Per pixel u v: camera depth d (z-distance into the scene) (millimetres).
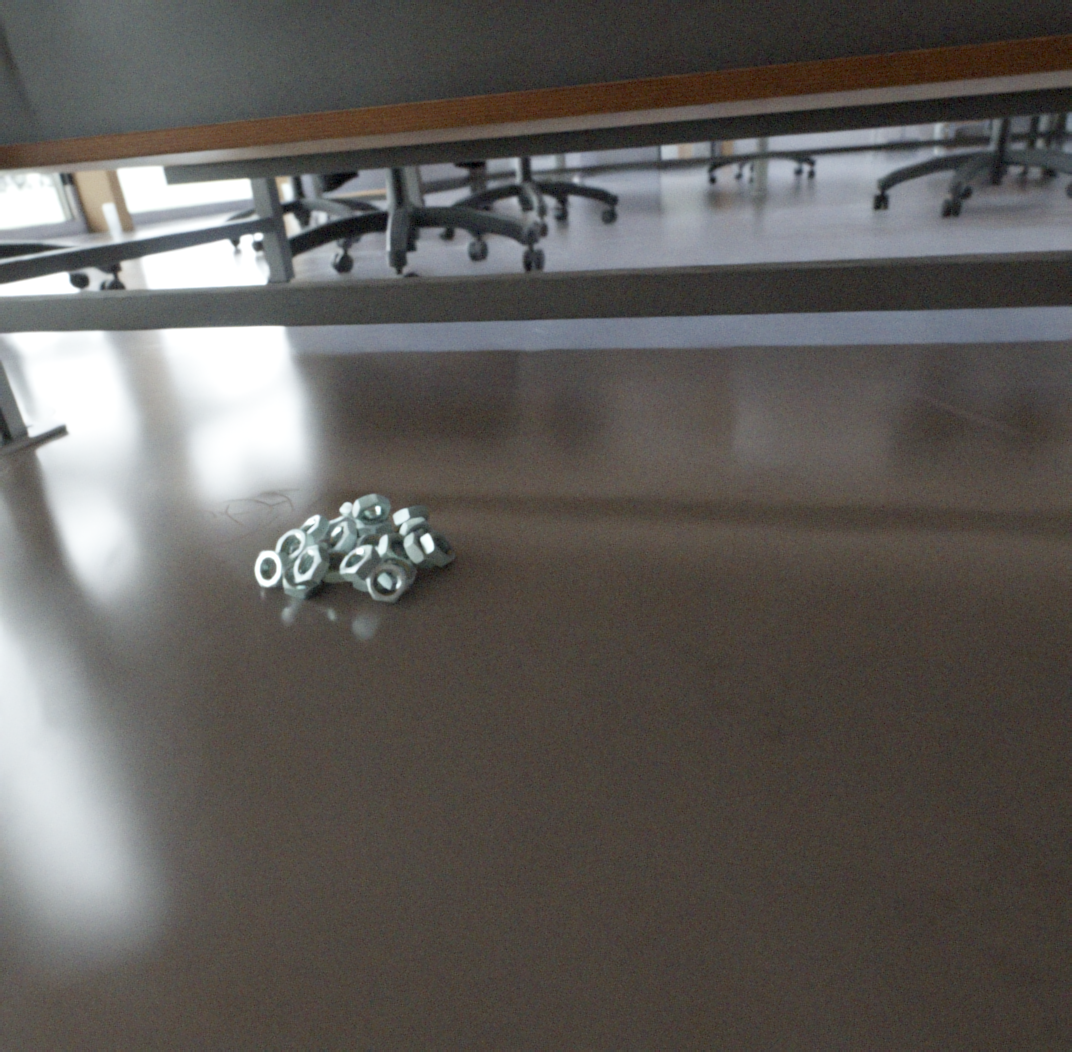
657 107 621
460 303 572
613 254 2025
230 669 451
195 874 320
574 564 533
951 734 360
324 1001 267
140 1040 259
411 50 663
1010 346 947
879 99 858
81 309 656
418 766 367
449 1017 259
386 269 2099
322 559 505
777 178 4703
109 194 4654
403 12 651
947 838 308
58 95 758
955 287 489
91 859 331
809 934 276
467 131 786
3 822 354
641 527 577
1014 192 2747
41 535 647
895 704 381
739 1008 254
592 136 1127
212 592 536
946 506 570
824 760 351
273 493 692
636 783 347
